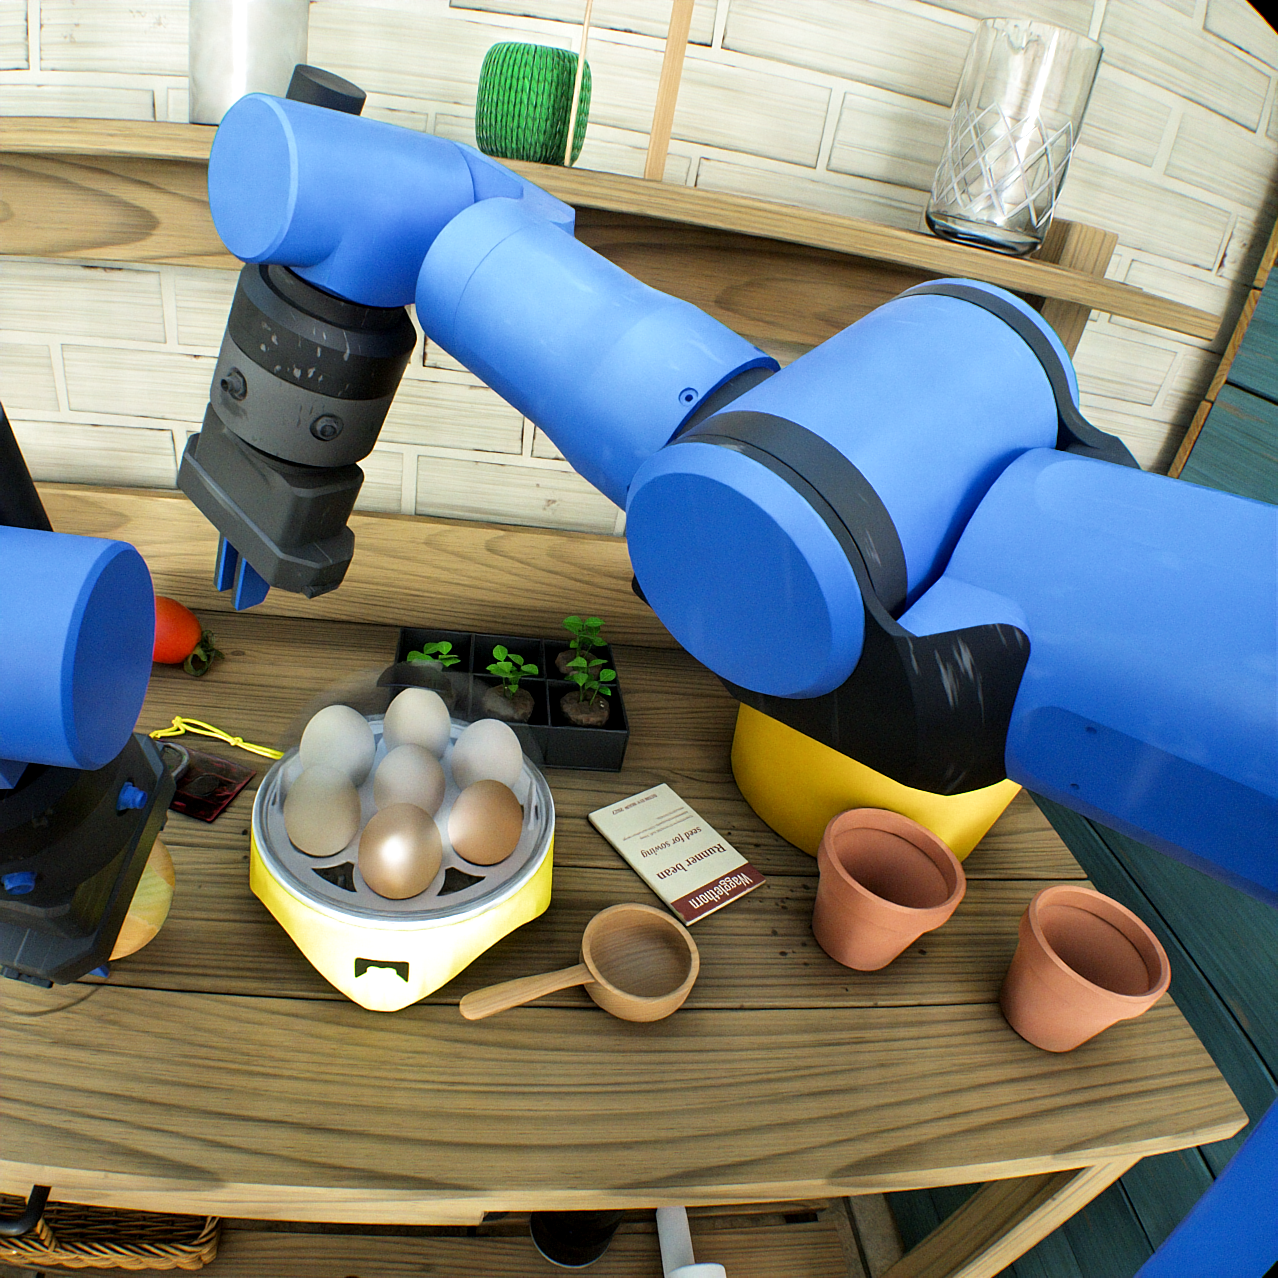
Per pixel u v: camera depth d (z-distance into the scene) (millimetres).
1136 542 168
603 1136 422
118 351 711
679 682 814
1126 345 774
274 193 292
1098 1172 529
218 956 479
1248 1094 639
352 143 301
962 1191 1024
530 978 458
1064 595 174
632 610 833
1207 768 154
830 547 176
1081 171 679
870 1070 476
